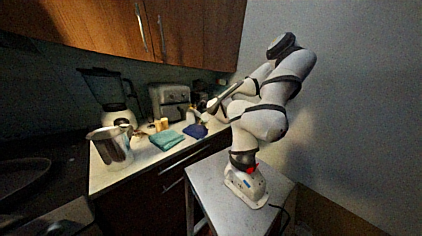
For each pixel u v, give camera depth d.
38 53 0.582
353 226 0.880
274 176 0.558
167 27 0.618
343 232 0.930
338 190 0.908
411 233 0.776
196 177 0.516
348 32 0.697
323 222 0.995
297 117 0.948
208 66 0.916
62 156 0.503
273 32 0.921
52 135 0.634
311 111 0.877
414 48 0.610
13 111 0.595
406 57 0.623
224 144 1.026
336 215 0.920
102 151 0.397
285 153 1.095
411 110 0.647
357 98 0.726
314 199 0.982
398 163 0.713
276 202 0.445
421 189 0.704
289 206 0.952
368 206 0.838
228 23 0.922
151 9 0.552
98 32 0.465
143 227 0.626
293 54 0.377
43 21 0.399
